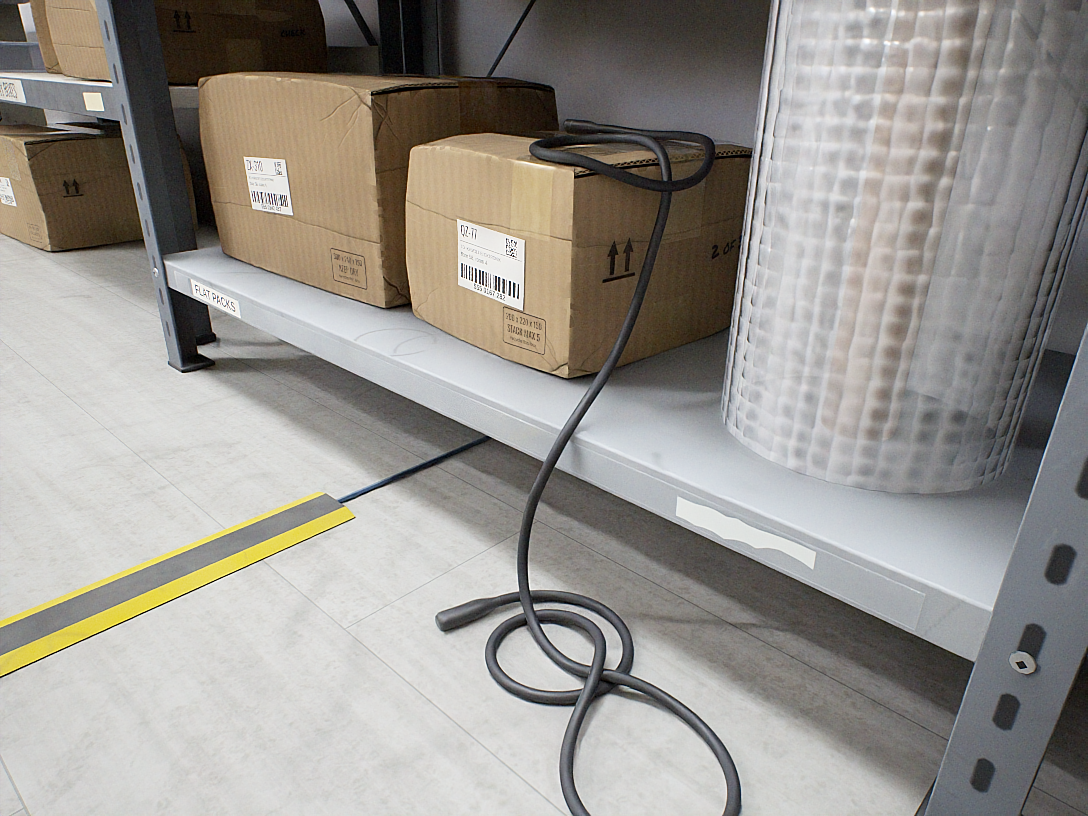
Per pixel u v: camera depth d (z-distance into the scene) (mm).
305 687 444
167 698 435
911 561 347
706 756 405
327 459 697
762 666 467
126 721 419
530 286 524
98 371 880
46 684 443
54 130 1450
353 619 499
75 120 2074
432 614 505
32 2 1202
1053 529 288
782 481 412
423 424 768
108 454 698
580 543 583
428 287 619
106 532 584
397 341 605
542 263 508
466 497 641
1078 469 276
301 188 699
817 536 366
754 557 395
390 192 640
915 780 394
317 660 464
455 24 1001
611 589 532
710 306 611
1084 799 385
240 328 1028
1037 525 292
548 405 498
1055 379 556
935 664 471
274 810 371
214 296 759
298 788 383
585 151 526
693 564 561
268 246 771
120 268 1303
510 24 937
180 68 900
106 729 414
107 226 1449
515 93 714
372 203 638
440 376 541
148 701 433
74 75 1008
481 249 551
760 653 477
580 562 560
